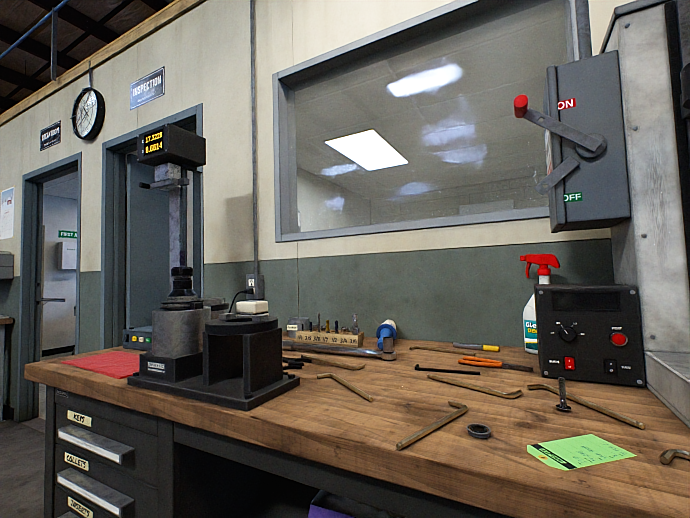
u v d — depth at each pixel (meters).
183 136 1.299
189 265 1.353
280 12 1.573
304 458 0.562
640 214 0.673
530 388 0.661
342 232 1.365
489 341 1.094
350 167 4.515
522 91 2.733
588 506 0.349
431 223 1.192
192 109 1.847
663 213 0.656
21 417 2.784
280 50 1.564
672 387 0.537
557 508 0.362
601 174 0.710
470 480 0.405
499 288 1.086
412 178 5.140
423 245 1.209
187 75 1.885
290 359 0.938
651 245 0.663
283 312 1.502
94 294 2.278
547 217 1.029
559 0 1.818
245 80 1.666
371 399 0.626
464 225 1.144
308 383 0.747
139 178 2.408
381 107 2.925
